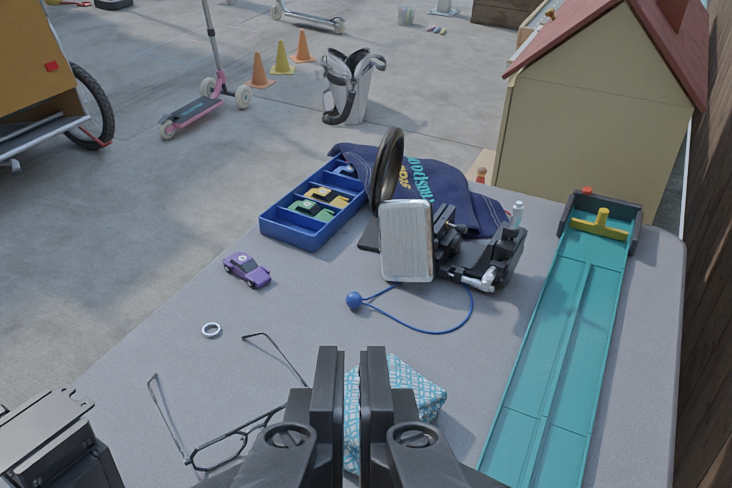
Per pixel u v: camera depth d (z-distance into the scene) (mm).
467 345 711
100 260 2011
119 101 3089
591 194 938
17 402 1527
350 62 3124
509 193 1002
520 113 1002
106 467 478
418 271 769
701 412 1213
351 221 920
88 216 2224
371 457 124
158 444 589
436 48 3948
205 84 3052
